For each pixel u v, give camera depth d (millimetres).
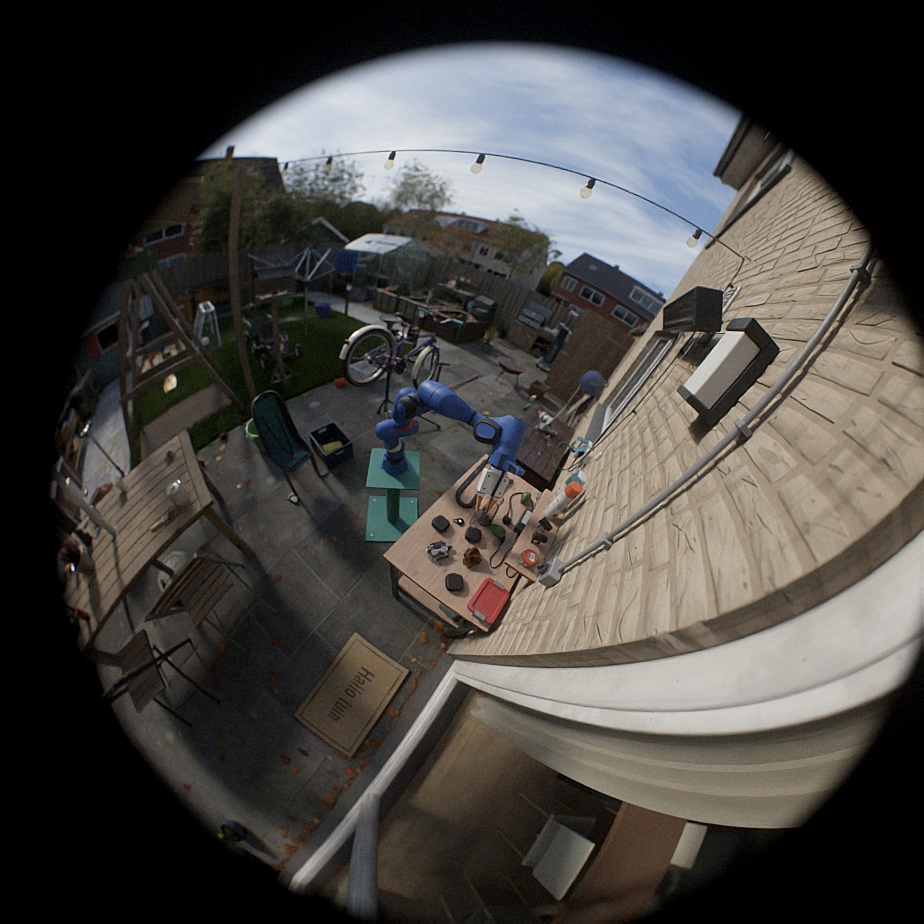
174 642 472
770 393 209
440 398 818
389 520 1862
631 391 1849
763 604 143
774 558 146
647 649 284
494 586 986
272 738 563
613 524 615
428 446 2611
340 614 1314
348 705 956
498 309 6594
